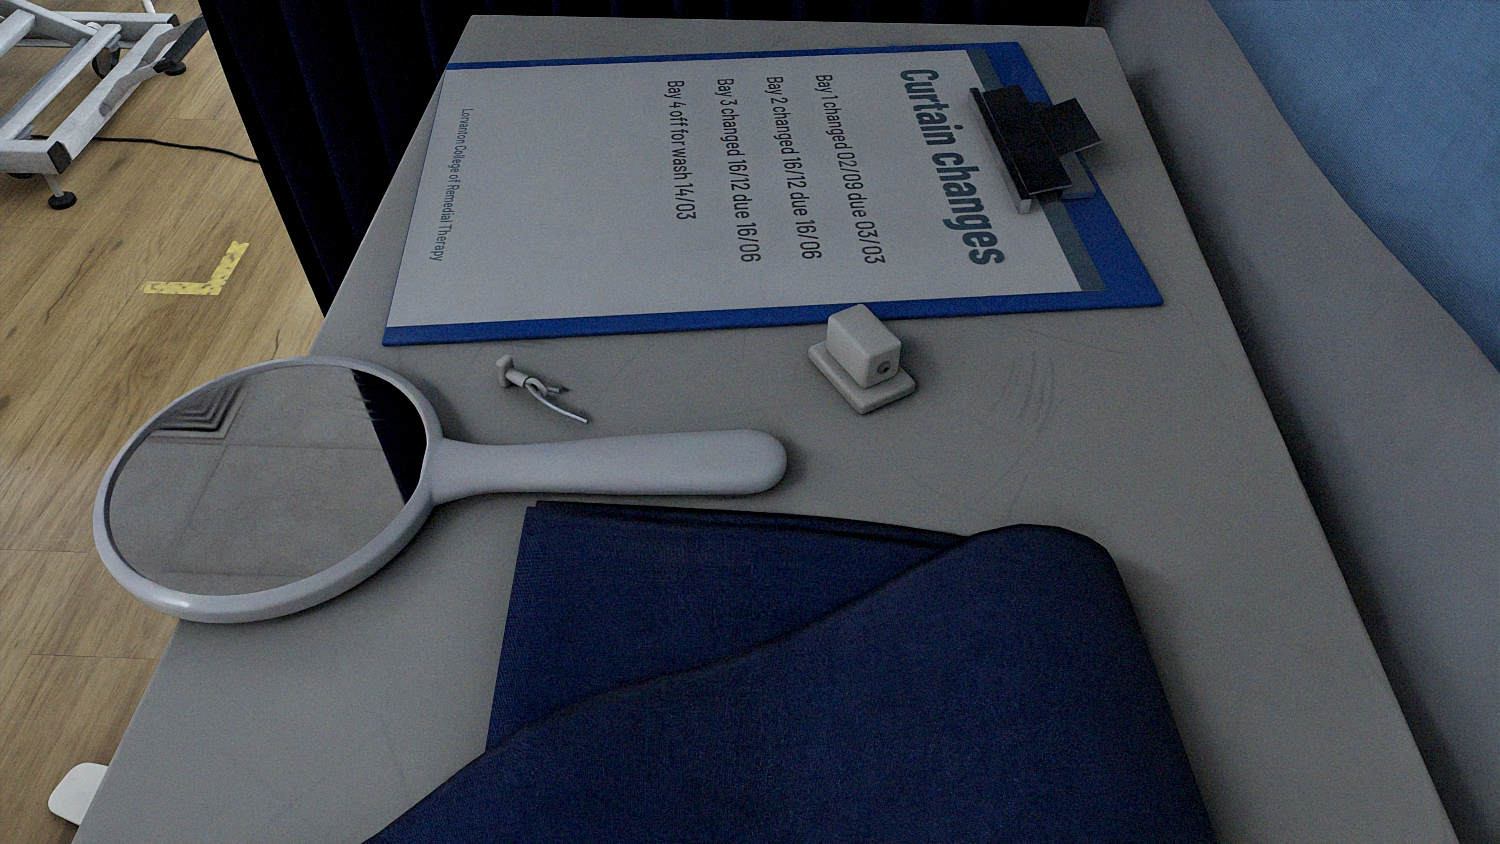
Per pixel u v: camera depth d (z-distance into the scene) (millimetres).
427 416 364
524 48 576
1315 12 189
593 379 394
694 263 437
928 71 551
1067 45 578
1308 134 191
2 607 1377
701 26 594
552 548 326
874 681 280
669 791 262
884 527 342
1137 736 256
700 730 276
